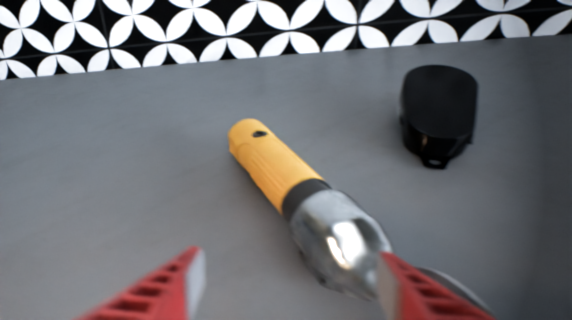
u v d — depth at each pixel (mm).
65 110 573
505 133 386
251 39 609
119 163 445
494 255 280
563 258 269
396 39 577
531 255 276
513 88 447
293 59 596
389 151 391
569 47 504
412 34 569
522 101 425
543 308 244
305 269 297
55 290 316
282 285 289
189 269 151
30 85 670
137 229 358
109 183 418
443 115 370
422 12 551
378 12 560
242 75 578
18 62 689
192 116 504
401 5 550
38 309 304
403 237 306
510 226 298
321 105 479
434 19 554
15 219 394
